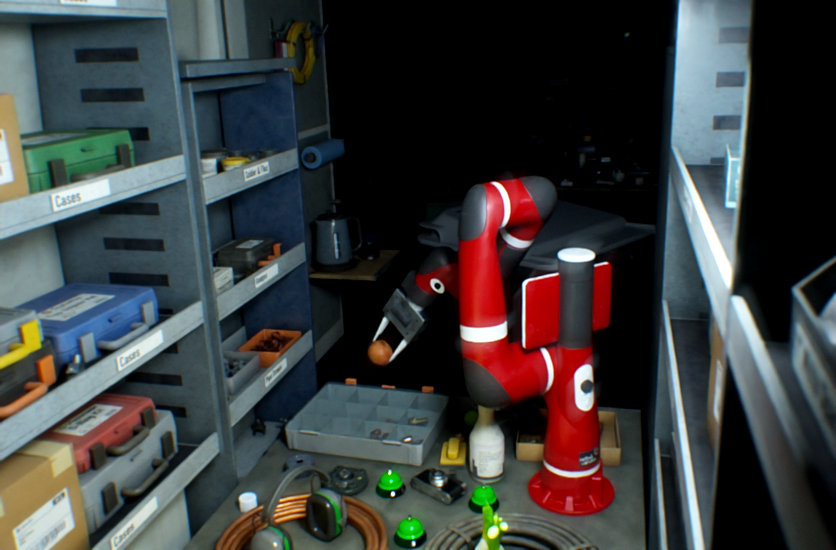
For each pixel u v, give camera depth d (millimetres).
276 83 2265
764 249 660
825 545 355
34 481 1366
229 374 2255
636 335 5017
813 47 608
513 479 1961
